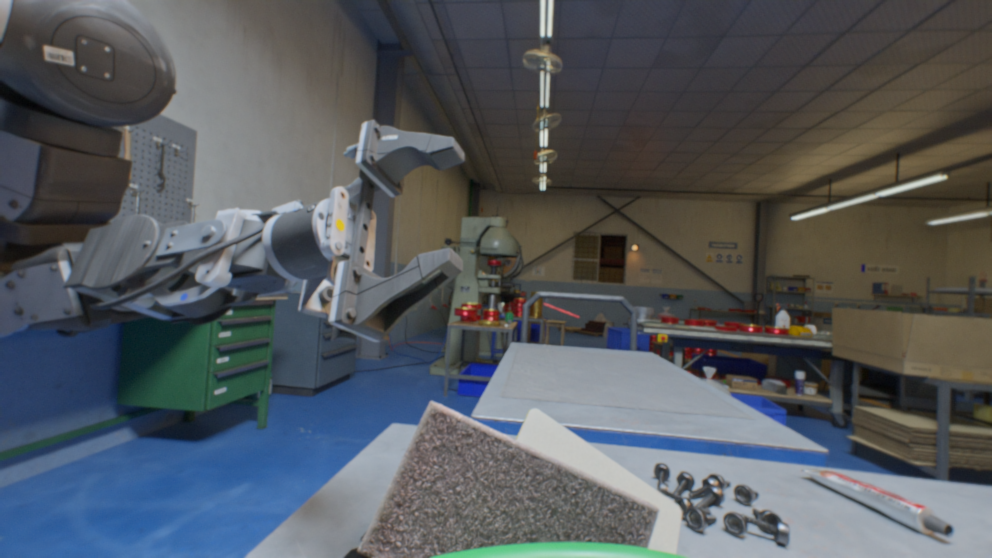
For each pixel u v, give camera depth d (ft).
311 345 10.753
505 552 0.637
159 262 0.986
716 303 37.299
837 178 29.151
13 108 1.013
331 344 11.355
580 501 0.732
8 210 1.061
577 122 22.155
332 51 13.535
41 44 0.928
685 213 37.792
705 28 13.895
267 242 0.970
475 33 14.885
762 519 1.119
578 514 0.728
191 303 1.149
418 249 23.983
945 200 33.425
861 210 36.172
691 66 16.177
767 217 36.226
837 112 19.404
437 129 26.449
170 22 7.884
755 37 14.243
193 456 7.009
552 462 0.733
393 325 0.872
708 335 10.660
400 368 15.075
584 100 19.567
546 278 39.056
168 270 1.081
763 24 13.570
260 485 6.155
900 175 27.852
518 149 27.085
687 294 37.599
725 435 1.903
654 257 38.004
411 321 23.680
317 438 8.050
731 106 19.283
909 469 8.452
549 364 3.467
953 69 15.630
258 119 10.292
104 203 1.195
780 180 30.274
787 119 20.338
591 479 0.742
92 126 1.108
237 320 7.356
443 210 29.628
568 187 34.872
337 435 8.263
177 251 0.980
